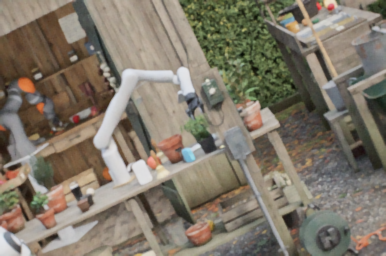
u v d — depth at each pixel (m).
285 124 9.460
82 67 9.734
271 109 10.134
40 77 9.563
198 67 5.352
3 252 3.177
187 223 7.637
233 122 5.389
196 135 5.608
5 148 9.841
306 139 8.464
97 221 9.156
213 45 10.146
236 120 5.388
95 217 9.400
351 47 7.210
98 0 7.673
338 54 7.215
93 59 9.725
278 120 9.742
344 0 9.617
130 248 7.734
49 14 9.639
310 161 7.675
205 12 10.110
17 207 5.990
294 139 8.661
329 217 5.301
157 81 5.784
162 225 7.933
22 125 9.745
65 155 9.871
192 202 7.957
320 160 7.580
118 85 7.320
